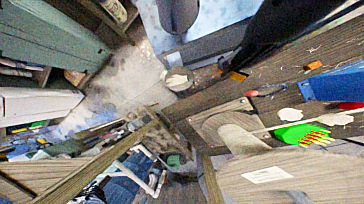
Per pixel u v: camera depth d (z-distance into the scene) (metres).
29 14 0.552
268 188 0.139
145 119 0.800
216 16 0.358
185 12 0.325
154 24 0.422
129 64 1.177
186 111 0.425
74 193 0.258
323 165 0.102
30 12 0.547
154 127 0.967
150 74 1.162
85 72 1.201
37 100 1.173
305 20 0.072
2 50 0.644
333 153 0.098
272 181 0.131
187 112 0.426
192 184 1.879
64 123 2.368
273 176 0.126
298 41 0.719
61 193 0.242
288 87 0.289
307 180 0.116
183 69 0.647
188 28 0.391
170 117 0.465
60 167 0.263
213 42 0.680
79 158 0.305
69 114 2.107
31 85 1.066
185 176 1.973
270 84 0.298
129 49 1.093
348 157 0.093
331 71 0.239
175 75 0.662
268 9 0.077
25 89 1.072
